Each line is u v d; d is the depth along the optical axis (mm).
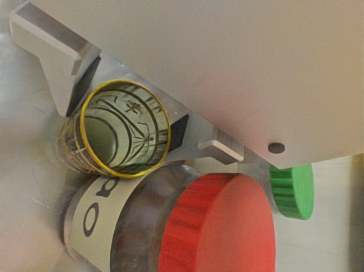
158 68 58
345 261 161
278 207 148
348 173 303
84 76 86
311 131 65
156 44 51
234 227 73
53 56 61
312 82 50
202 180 83
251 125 70
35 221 114
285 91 54
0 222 103
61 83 79
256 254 83
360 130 60
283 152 79
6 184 107
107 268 79
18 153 112
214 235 64
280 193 142
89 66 89
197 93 63
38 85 123
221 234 67
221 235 67
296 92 54
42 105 123
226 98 62
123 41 53
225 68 53
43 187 119
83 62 65
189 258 58
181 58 53
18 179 111
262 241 89
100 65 155
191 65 54
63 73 73
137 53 55
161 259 66
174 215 71
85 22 50
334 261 164
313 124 62
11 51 115
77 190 132
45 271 115
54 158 125
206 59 52
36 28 55
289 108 59
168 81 61
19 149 113
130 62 58
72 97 90
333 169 329
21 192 111
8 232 105
